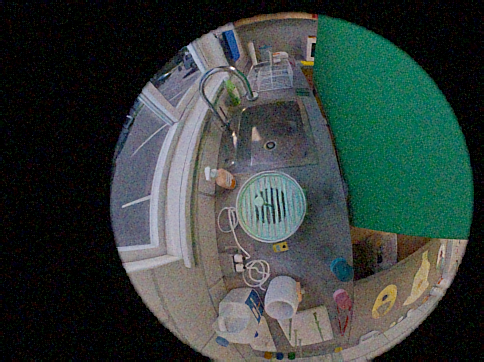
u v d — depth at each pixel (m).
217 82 0.397
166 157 0.266
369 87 0.213
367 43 0.103
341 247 0.414
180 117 0.302
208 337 0.142
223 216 0.444
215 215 0.444
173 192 0.268
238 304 0.268
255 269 0.400
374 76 0.171
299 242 0.414
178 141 0.311
